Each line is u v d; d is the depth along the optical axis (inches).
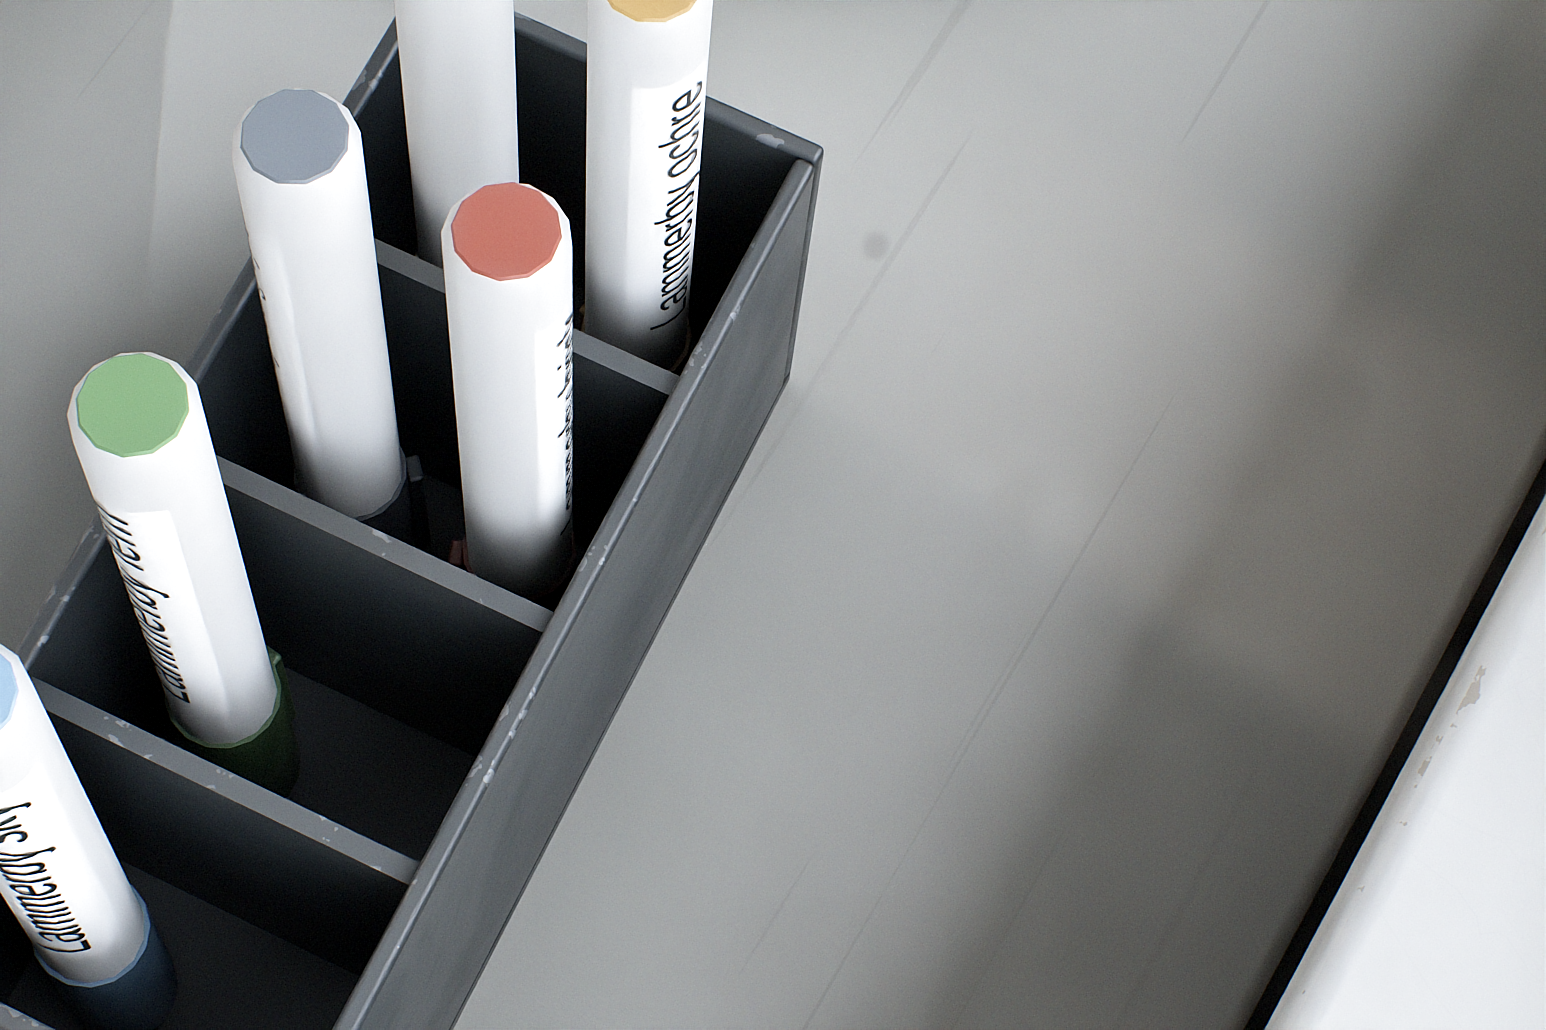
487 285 13.79
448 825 15.33
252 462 17.69
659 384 16.38
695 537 18.58
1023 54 20.48
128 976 16.43
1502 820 13.69
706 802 18.51
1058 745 18.76
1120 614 19.09
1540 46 20.73
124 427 13.40
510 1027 17.95
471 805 15.37
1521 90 20.60
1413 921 13.50
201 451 13.68
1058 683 18.90
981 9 20.59
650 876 18.33
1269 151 20.32
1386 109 20.49
